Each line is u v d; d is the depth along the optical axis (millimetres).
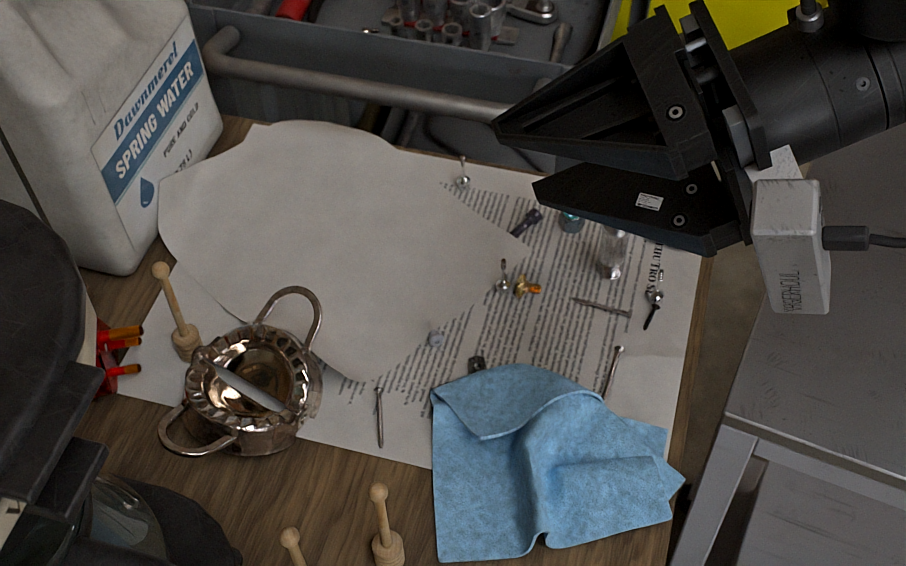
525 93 1092
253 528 726
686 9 1956
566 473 728
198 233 889
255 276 859
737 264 1985
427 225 887
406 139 2022
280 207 904
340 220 893
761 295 1939
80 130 738
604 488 721
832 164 900
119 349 820
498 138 491
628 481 717
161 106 835
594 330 817
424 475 747
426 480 744
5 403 402
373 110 2061
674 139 433
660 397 779
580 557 706
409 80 1123
